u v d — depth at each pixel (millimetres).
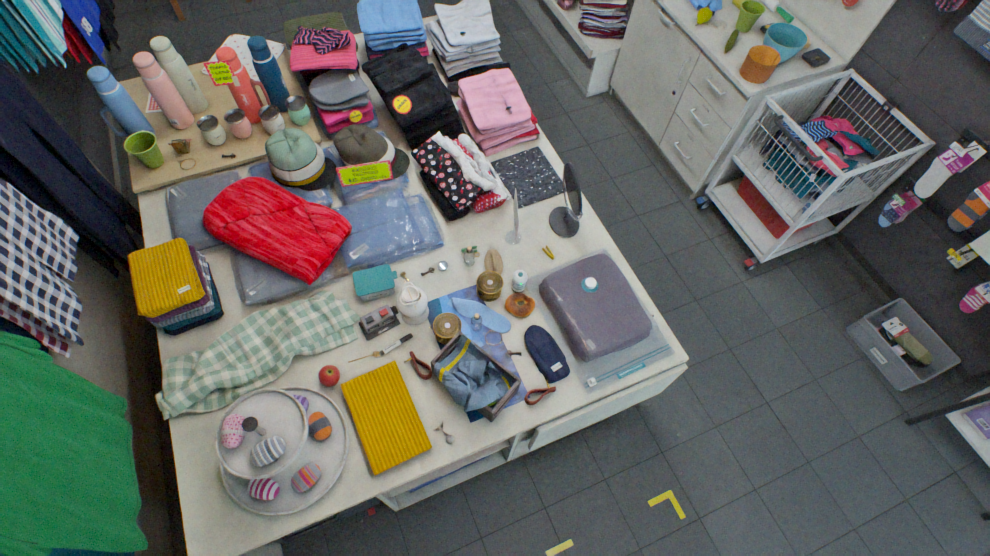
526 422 1662
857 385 2533
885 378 2555
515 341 1797
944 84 2150
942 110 2189
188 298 1628
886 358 2516
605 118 3370
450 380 1611
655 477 2299
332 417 1619
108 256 2174
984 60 2001
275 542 1933
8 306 1344
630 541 2172
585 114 3383
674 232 2946
